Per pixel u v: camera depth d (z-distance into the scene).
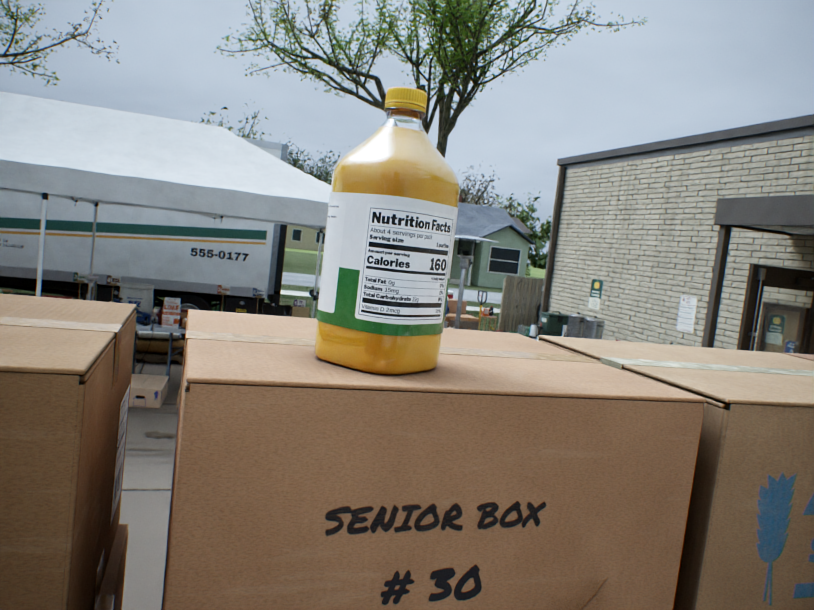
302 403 0.531
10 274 9.383
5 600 0.488
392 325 0.587
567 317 9.639
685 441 0.657
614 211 9.165
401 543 0.572
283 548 0.540
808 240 6.205
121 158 6.313
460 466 0.582
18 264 9.405
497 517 0.599
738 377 0.839
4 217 9.290
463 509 0.588
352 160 0.608
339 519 0.551
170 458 5.275
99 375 0.568
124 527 0.880
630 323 8.614
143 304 7.415
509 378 0.650
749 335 5.729
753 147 6.930
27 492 0.485
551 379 0.671
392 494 0.564
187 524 0.513
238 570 0.530
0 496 0.479
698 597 0.687
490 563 0.602
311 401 0.533
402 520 0.570
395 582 0.574
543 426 0.604
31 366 0.479
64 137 6.432
